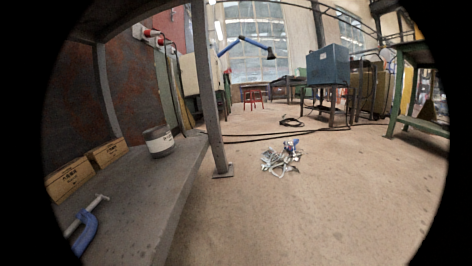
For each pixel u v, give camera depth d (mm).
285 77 2643
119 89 443
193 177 238
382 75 737
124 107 499
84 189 128
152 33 541
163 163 266
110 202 120
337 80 791
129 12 174
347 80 793
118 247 59
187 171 228
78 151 200
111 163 274
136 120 614
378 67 825
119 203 124
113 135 358
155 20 625
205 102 370
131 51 476
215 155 453
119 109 459
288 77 2502
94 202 92
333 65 752
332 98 823
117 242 64
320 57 874
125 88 493
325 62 835
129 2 134
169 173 222
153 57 745
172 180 199
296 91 5761
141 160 289
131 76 530
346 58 706
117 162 281
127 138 523
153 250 72
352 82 1258
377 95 893
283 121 1210
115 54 352
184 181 197
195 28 263
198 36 277
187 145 375
